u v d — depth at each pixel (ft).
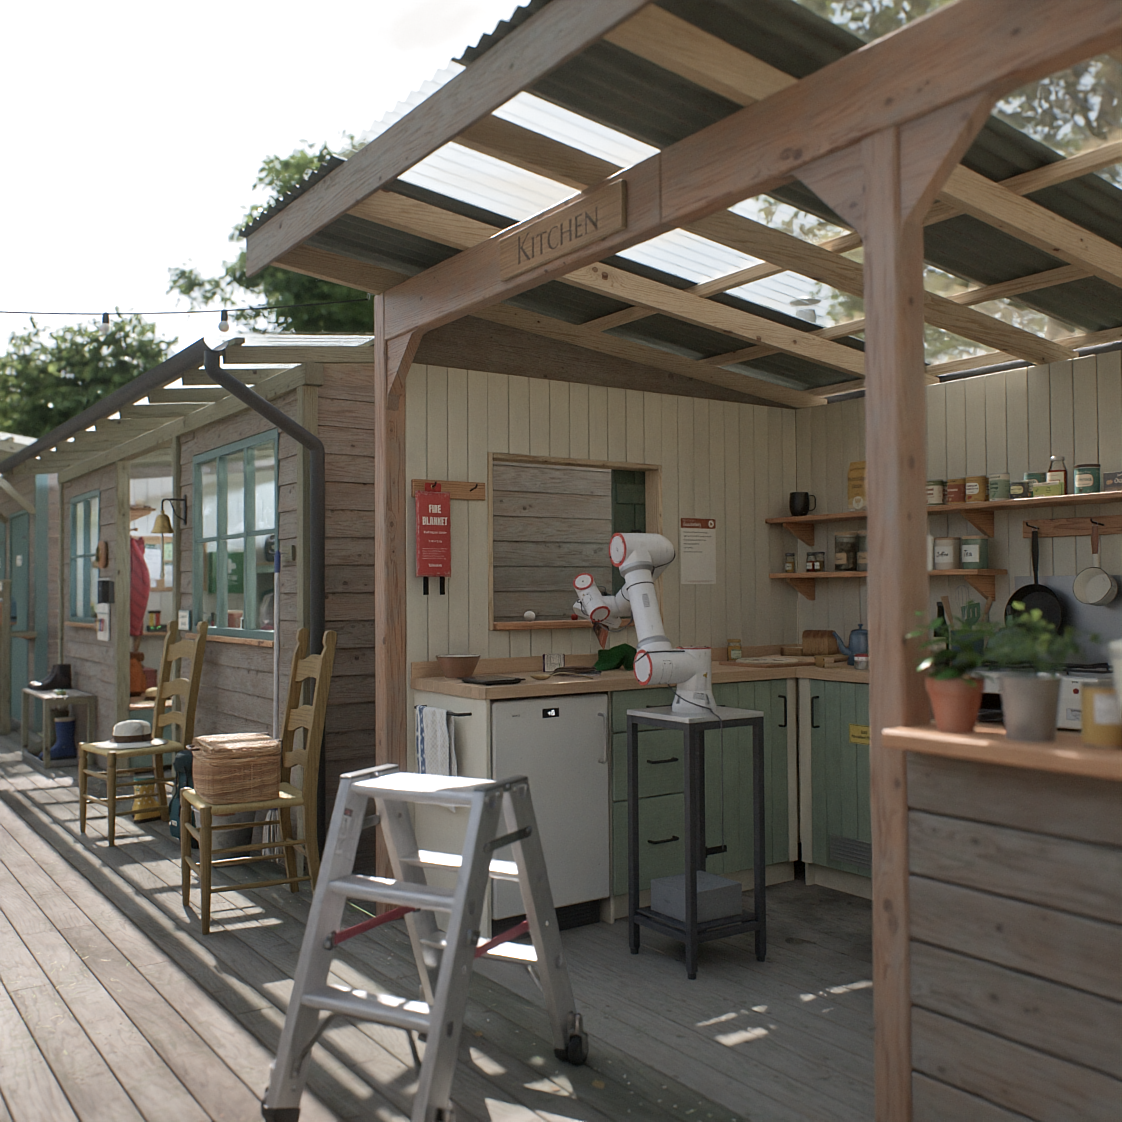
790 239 11.794
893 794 7.415
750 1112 8.607
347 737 16.175
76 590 28.929
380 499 13.859
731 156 8.739
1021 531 14.623
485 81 9.013
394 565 13.816
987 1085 6.839
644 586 12.318
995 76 6.830
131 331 61.373
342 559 16.178
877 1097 7.503
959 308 13.419
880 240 7.540
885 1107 7.448
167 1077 9.315
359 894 8.645
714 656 16.727
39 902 14.630
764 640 17.399
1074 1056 6.377
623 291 13.285
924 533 7.523
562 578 18.387
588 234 10.192
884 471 7.497
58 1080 9.302
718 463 16.938
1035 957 6.581
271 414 15.231
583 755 13.244
